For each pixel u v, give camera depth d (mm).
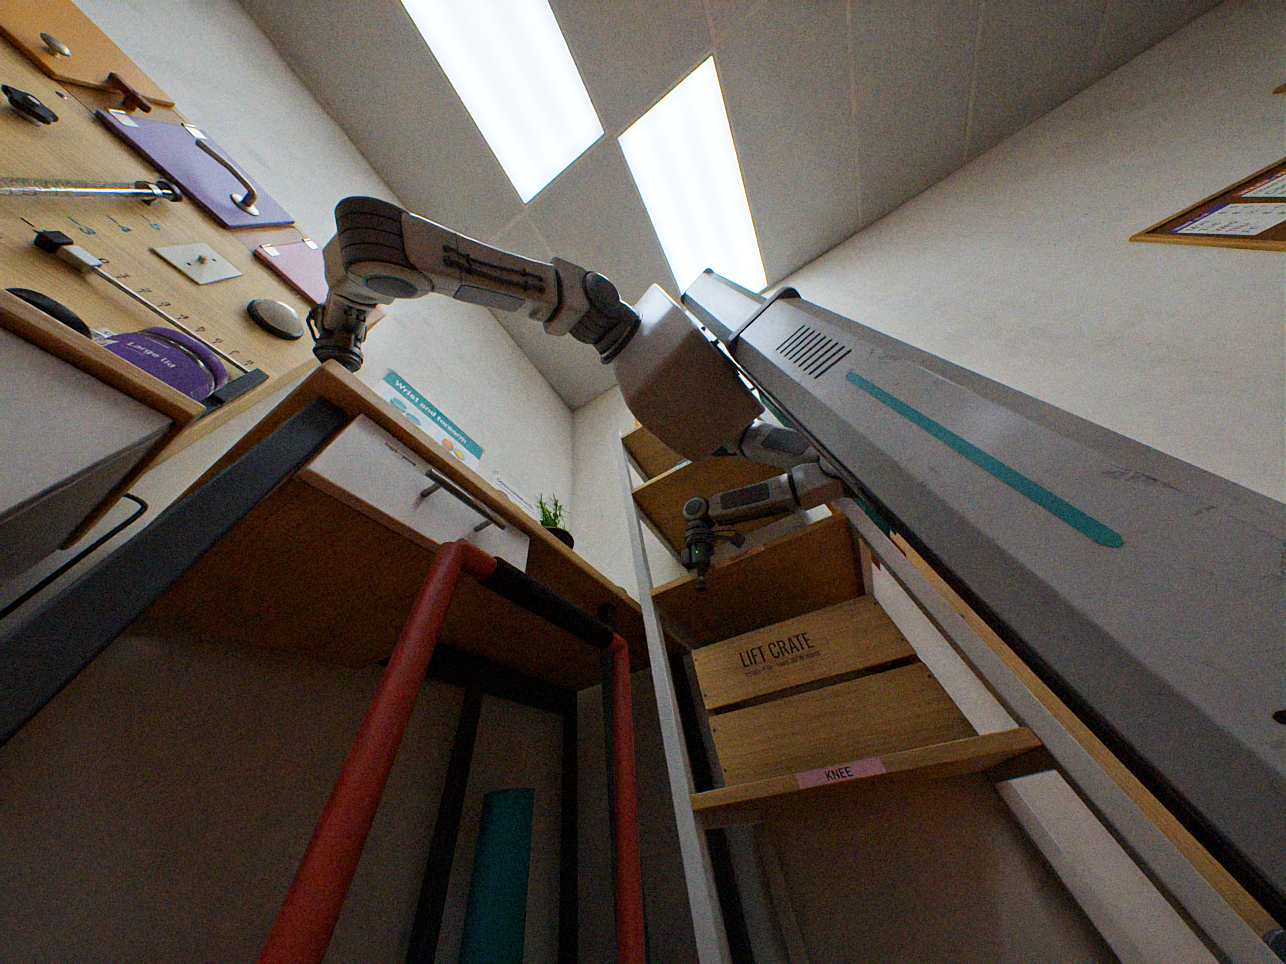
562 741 1089
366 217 382
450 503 465
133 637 481
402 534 398
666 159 1852
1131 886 513
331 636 532
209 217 725
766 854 698
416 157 1748
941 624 475
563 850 870
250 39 1348
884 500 258
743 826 773
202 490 263
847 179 2000
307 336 801
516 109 1670
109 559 211
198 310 625
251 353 672
